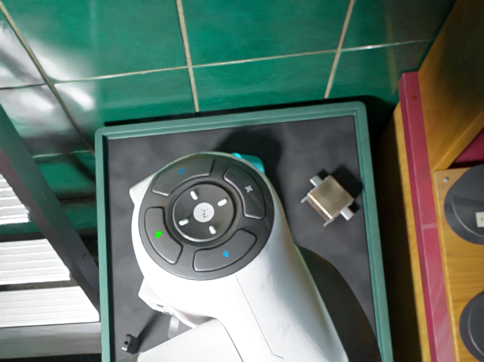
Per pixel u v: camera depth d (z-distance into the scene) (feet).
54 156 4.050
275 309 1.095
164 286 1.146
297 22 2.702
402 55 3.009
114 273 3.428
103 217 3.436
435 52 2.863
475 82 2.433
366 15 2.675
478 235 2.796
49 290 4.667
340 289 1.196
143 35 2.751
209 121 3.439
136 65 2.993
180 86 3.213
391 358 3.112
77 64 2.960
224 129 3.471
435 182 3.000
